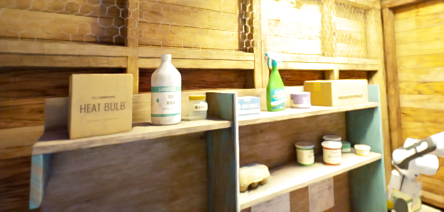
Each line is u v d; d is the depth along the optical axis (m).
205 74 1.180
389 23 1.924
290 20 1.523
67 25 0.893
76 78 0.653
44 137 0.670
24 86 0.817
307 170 1.161
